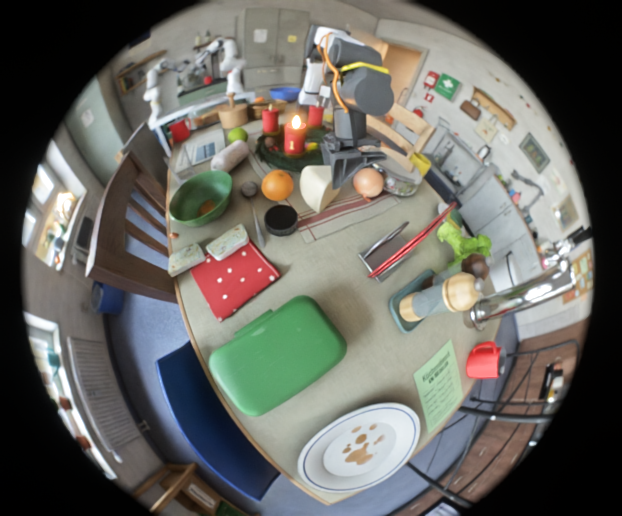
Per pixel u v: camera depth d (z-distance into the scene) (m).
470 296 0.145
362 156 0.224
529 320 0.837
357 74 0.101
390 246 0.349
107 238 0.129
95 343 0.420
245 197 0.361
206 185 0.335
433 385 0.242
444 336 0.287
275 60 0.879
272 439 0.188
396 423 0.203
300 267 0.311
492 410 0.643
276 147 0.355
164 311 0.876
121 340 0.699
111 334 0.680
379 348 0.270
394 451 0.174
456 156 1.389
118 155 0.203
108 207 0.138
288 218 0.322
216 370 0.176
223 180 0.328
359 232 0.356
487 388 0.801
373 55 0.082
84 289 0.495
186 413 0.161
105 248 0.120
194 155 0.414
